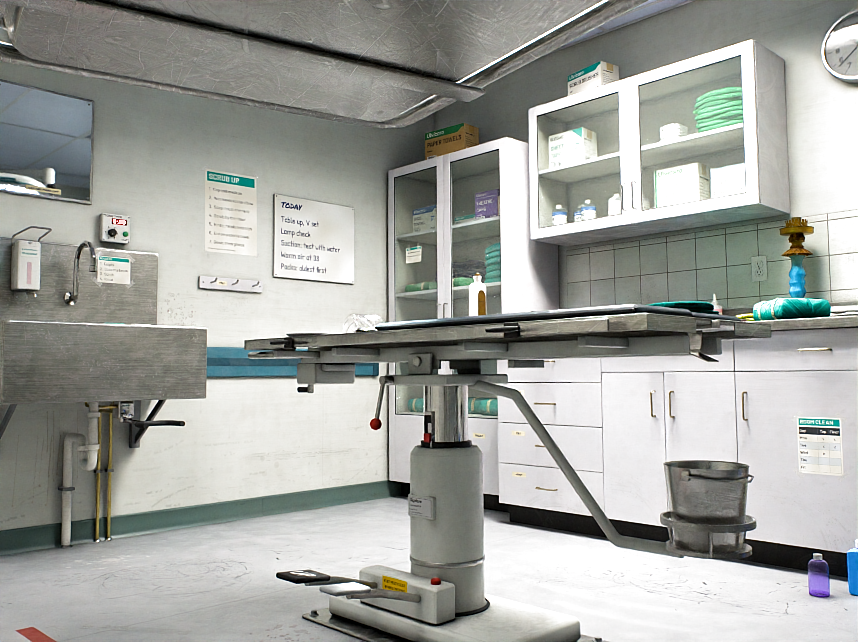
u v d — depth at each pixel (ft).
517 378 12.472
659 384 10.703
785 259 11.514
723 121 11.202
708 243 12.373
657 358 10.741
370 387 15.308
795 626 7.427
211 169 13.182
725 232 12.192
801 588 8.724
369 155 15.622
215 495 12.904
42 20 1.632
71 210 11.562
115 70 1.902
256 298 13.649
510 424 12.532
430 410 7.356
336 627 7.407
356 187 15.344
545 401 12.060
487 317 5.989
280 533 11.974
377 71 1.887
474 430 13.831
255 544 11.209
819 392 9.228
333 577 6.952
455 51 1.805
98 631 7.437
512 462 12.470
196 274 12.889
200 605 8.254
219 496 12.953
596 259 13.846
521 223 13.751
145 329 10.529
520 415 12.396
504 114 15.554
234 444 13.197
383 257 15.728
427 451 7.221
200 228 12.985
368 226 15.501
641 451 10.853
